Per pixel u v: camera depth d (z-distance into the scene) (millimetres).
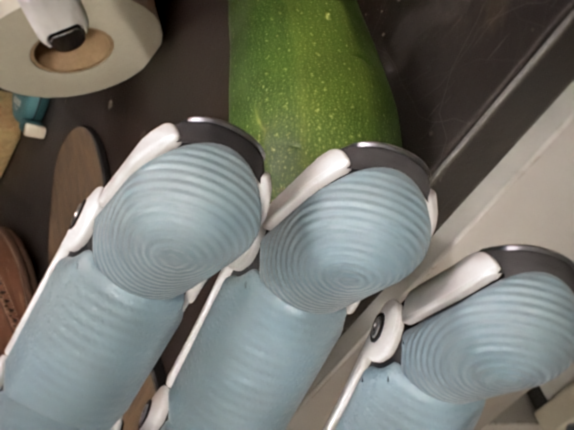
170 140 73
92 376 89
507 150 241
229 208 72
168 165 71
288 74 227
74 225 88
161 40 428
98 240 82
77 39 241
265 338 92
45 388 89
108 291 85
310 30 238
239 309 93
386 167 77
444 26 245
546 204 277
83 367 88
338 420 99
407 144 253
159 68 429
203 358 97
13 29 383
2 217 668
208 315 97
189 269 75
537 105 230
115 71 442
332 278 79
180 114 398
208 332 96
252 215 74
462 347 76
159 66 429
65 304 87
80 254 86
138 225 73
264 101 226
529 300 73
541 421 485
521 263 75
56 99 582
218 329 95
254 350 93
